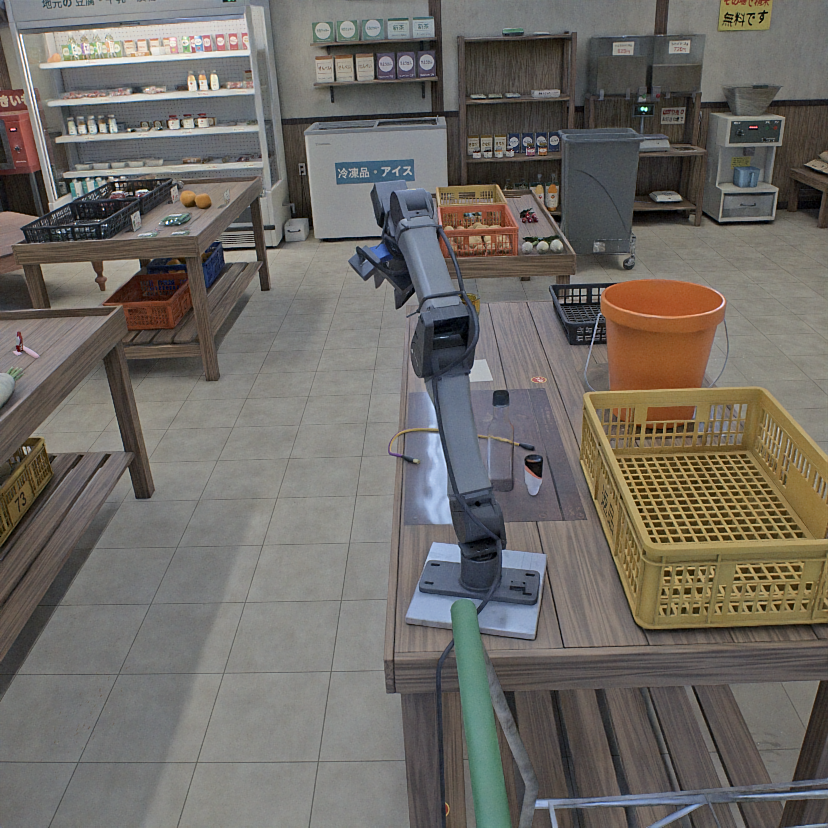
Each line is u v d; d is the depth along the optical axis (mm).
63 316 2753
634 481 1522
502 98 6250
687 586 1236
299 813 1766
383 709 2032
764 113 6323
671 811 1500
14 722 2033
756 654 1131
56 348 2477
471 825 1721
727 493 1474
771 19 6200
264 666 2189
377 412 3592
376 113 6582
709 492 1477
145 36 6223
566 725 1703
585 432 1572
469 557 1215
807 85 6416
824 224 6218
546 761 1620
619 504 1267
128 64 6318
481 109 6544
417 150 6100
